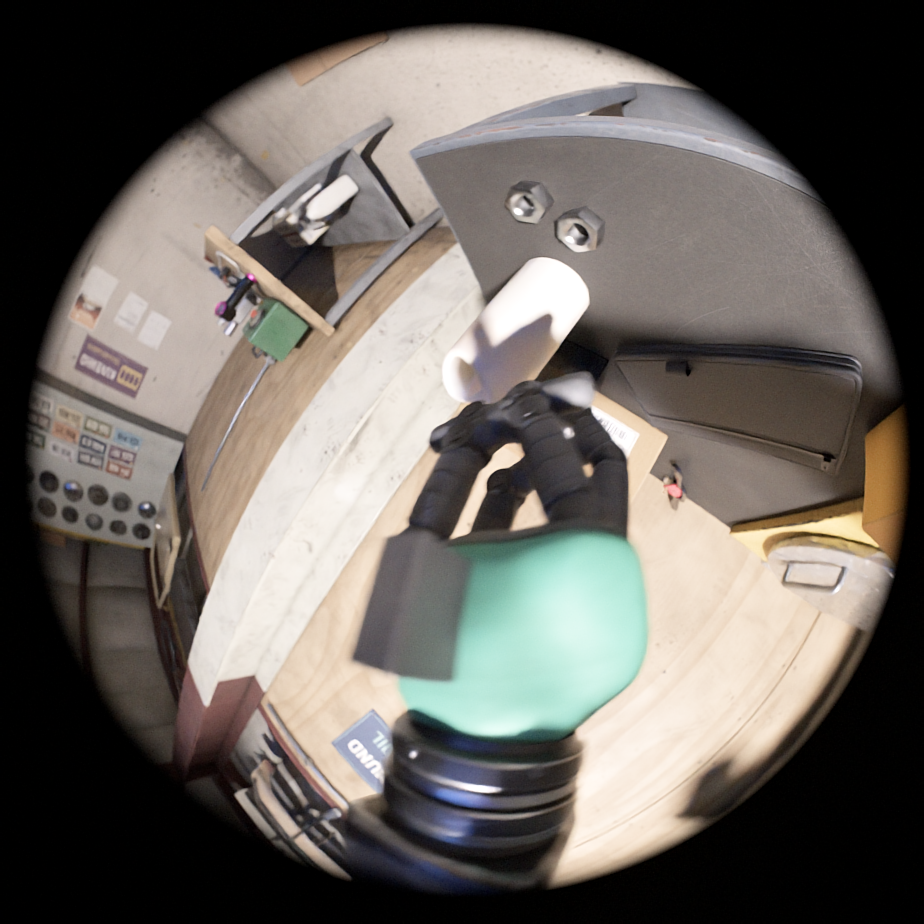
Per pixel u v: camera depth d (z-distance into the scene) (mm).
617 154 83
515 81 301
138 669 1051
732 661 338
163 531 1414
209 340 1699
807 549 168
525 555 62
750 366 131
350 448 680
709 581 424
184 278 1229
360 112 534
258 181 1159
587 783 345
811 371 88
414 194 1005
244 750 848
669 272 138
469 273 584
